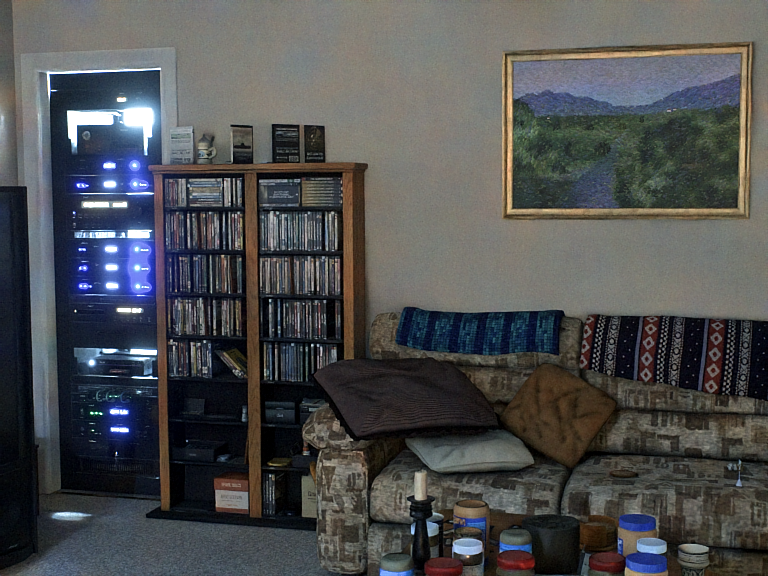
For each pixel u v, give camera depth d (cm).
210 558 470.2
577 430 439.7
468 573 287.0
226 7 527.6
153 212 554.7
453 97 502.4
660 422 451.0
